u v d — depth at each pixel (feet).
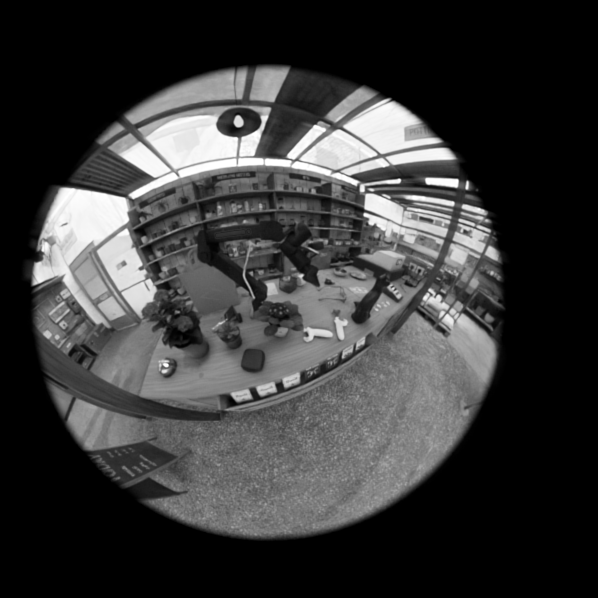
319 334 1.302
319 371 1.501
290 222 5.866
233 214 4.201
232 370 1.108
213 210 4.238
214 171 3.236
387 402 1.919
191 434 1.886
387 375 2.593
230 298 1.937
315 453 1.487
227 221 4.985
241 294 2.260
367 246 8.935
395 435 1.047
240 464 1.374
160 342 1.424
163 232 3.595
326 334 1.271
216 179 3.039
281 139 2.059
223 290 1.803
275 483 0.941
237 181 3.856
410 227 6.947
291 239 1.047
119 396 0.465
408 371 2.326
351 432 1.682
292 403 2.746
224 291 1.820
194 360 1.203
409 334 3.491
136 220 2.808
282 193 4.389
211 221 4.510
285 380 1.376
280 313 1.162
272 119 1.121
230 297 1.926
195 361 1.192
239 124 0.768
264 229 0.994
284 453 1.613
